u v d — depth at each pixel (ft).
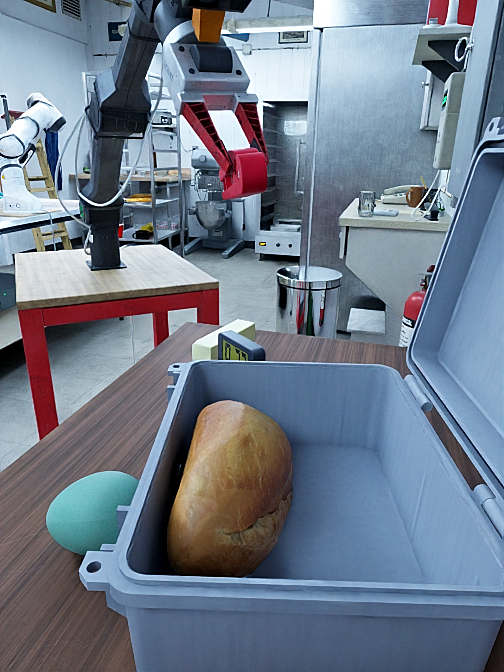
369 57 8.604
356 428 1.523
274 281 14.939
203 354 2.122
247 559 0.921
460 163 3.909
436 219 6.179
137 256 3.856
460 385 1.255
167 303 3.059
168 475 1.075
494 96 3.245
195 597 0.698
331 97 8.997
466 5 6.346
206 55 1.532
